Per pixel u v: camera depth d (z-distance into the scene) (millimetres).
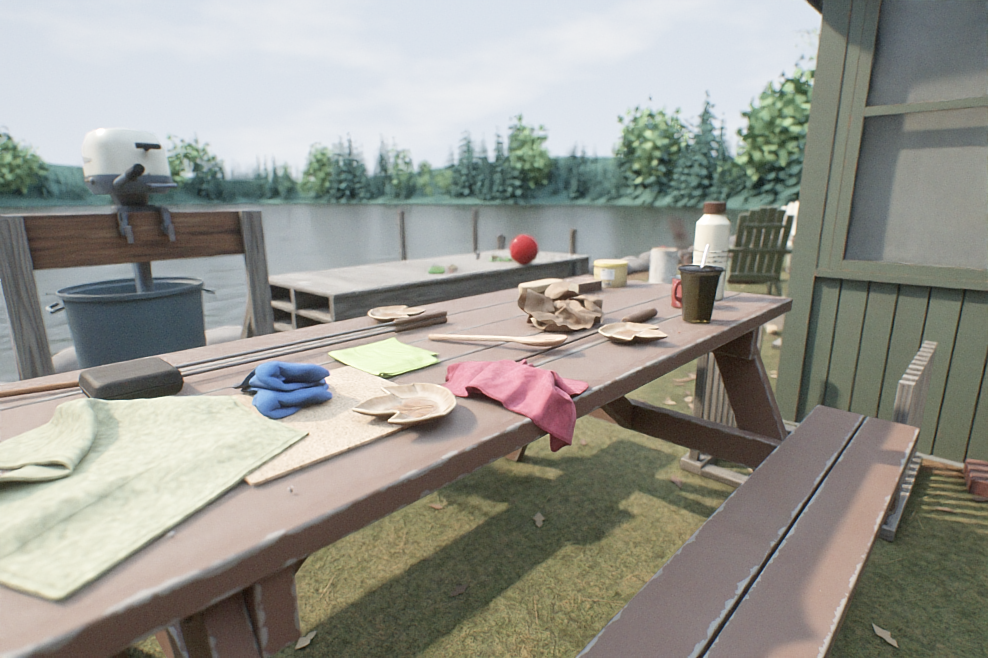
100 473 570
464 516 1777
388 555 1586
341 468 593
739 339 1409
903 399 1562
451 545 1630
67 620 381
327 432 666
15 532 447
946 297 2047
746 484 1131
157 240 2103
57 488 541
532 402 752
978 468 1954
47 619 382
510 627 1318
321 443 636
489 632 1303
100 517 488
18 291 1800
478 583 1469
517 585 1460
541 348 1057
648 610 788
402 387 770
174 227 2139
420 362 944
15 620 382
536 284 1508
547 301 1251
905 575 1491
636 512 1794
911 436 1352
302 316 3218
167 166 2076
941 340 2080
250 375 766
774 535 961
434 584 1466
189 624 515
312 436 655
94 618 384
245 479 561
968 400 2056
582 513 1791
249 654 491
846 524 993
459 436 671
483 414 738
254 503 526
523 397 765
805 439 1337
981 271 1955
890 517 1689
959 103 1917
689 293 1232
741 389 1467
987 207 1920
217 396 749
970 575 1489
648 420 1643
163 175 2071
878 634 1283
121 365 828
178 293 2233
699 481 1986
